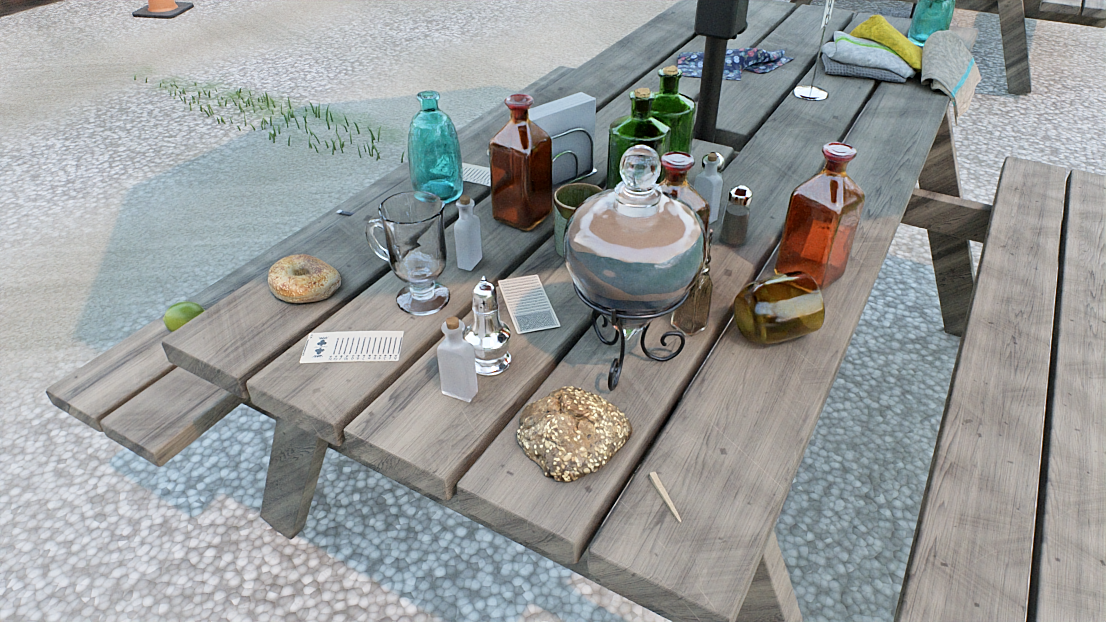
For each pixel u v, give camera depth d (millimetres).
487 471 764
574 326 948
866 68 1593
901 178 1251
